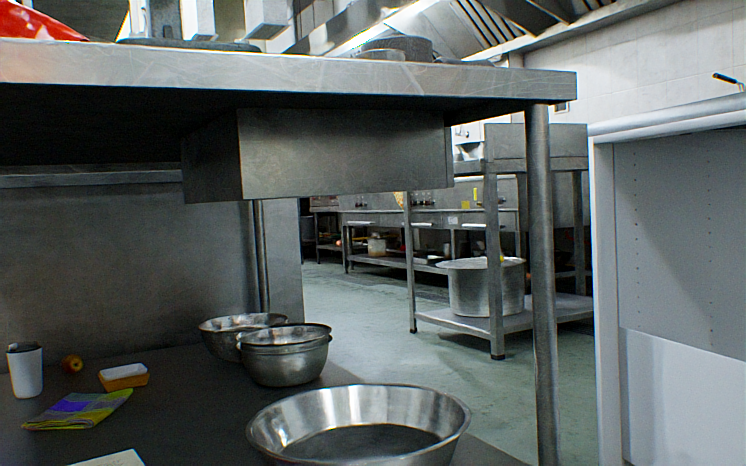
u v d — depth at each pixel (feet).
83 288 7.005
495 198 8.399
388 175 3.887
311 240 22.688
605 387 4.378
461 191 13.489
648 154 4.375
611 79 13.109
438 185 4.065
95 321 7.075
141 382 5.722
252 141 3.471
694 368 3.718
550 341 3.285
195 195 4.521
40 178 6.731
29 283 6.752
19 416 5.079
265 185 3.515
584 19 12.757
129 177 7.154
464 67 2.856
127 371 5.879
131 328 7.260
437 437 4.103
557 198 12.384
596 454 5.398
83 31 9.427
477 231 17.621
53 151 5.245
